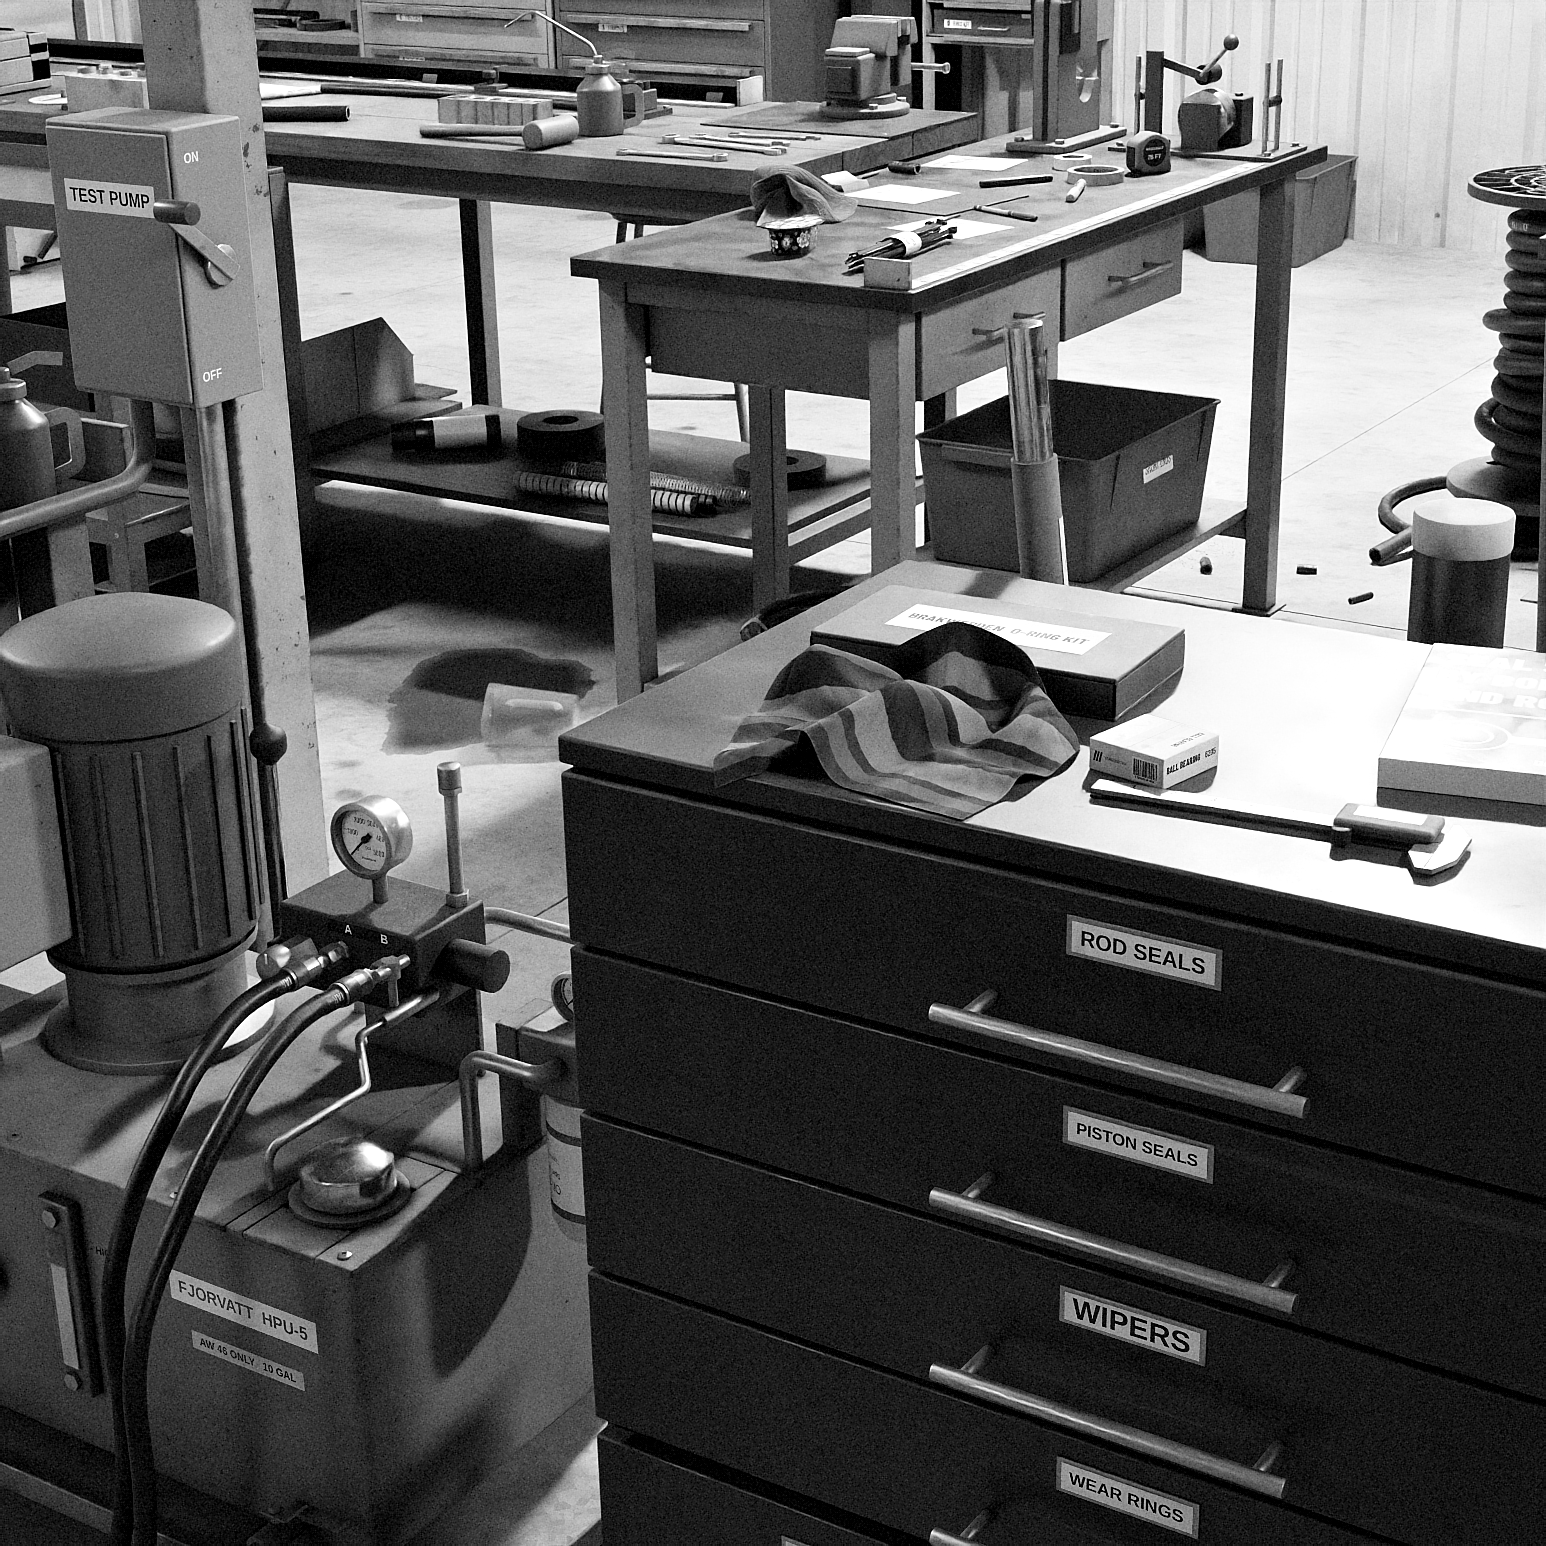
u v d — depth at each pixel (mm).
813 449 6497
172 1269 2377
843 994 1733
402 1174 2365
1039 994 1649
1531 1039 1479
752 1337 1875
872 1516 1867
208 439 2770
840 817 1694
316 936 2467
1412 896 1531
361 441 5826
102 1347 2472
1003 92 9332
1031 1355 1744
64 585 3013
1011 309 4168
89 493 2711
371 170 5249
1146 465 4868
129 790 2461
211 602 2884
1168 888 1580
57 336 6058
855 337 4008
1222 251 8504
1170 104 9023
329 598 5486
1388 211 8715
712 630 5242
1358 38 8612
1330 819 1621
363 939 2434
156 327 2657
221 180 2638
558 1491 2499
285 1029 2302
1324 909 1528
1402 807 1653
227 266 2646
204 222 2629
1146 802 1670
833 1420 1858
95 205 2649
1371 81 8611
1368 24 8558
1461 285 8115
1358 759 1729
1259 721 1797
